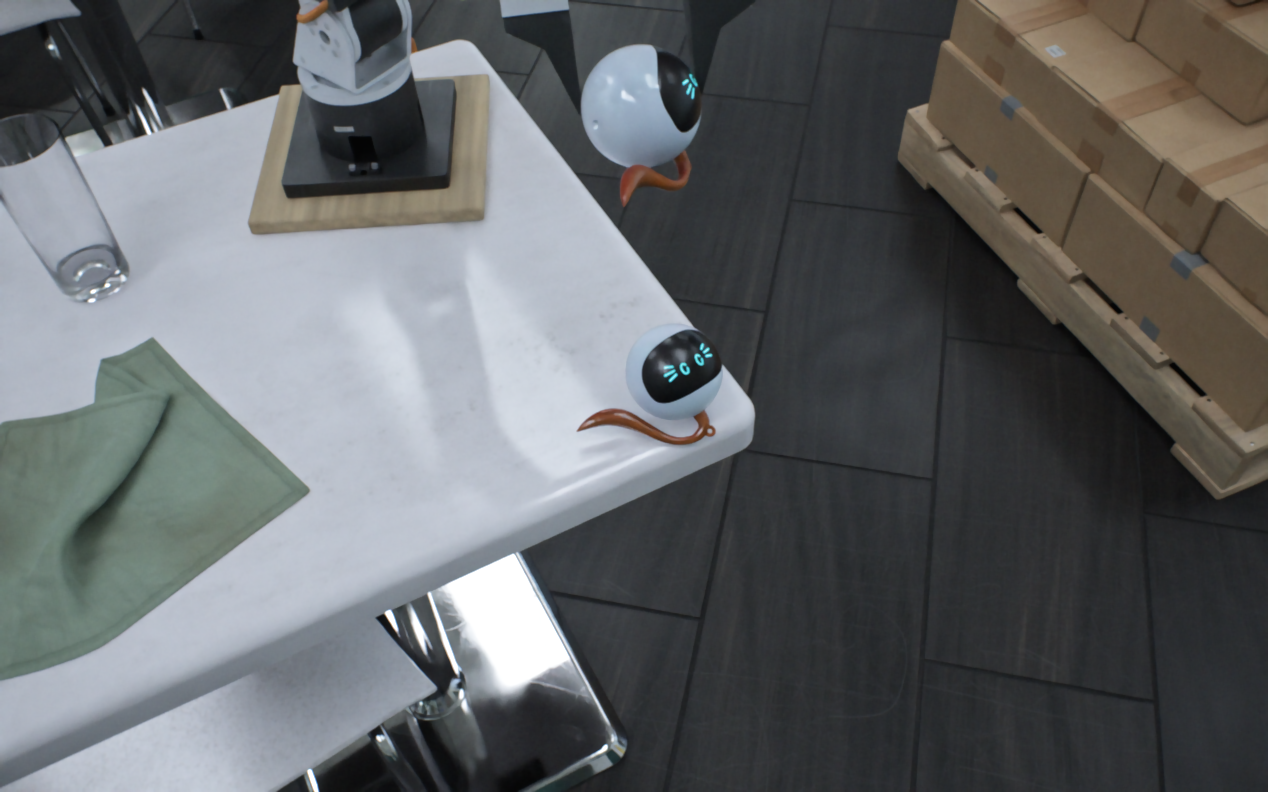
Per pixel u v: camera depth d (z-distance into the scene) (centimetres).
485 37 249.3
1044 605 155.2
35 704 67.9
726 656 151.4
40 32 175.9
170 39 251.8
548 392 82.9
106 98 231.2
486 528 75.5
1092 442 173.1
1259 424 158.3
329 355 85.8
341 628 74.2
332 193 95.5
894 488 168.5
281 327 87.8
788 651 151.7
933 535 163.0
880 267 199.1
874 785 139.7
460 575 76.7
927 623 153.9
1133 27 174.3
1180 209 157.8
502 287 90.1
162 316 88.9
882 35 246.0
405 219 94.6
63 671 69.3
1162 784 139.1
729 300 194.8
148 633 70.8
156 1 262.3
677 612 155.9
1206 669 148.6
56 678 69.0
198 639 70.5
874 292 195.2
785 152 220.6
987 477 169.4
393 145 95.8
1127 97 166.6
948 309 192.1
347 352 85.9
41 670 69.3
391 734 142.6
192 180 99.8
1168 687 147.1
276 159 99.1
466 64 110.3
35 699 68.1
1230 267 153.9
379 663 102.5
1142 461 170.6
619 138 61.6
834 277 197.8
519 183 98.4
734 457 173.1
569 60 63.2
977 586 157.4
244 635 70.7
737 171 217.2
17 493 77.9
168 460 79.5
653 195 213.2
